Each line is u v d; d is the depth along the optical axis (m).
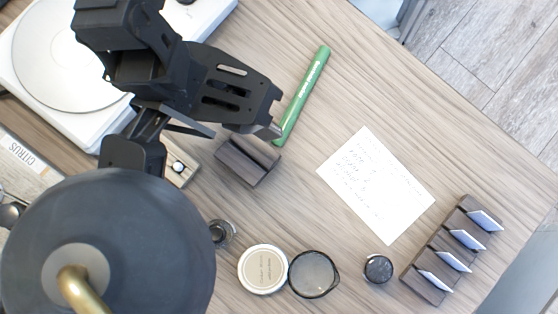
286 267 0.956
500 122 1.990
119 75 0.631
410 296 1.005
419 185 1.022
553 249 1.454
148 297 0.430
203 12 0.945
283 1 1.013
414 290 0.993
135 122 0.643
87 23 0.577
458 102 1.046
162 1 0.616
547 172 1.060
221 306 0.957
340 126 1.010
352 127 1.013
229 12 0.986
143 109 0.646
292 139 0.996
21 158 0.883
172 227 0.448
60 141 0.940
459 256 0.993
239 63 0.681
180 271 0.445
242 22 0.999
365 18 1.032
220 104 0.691
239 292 0.963
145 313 0.431
